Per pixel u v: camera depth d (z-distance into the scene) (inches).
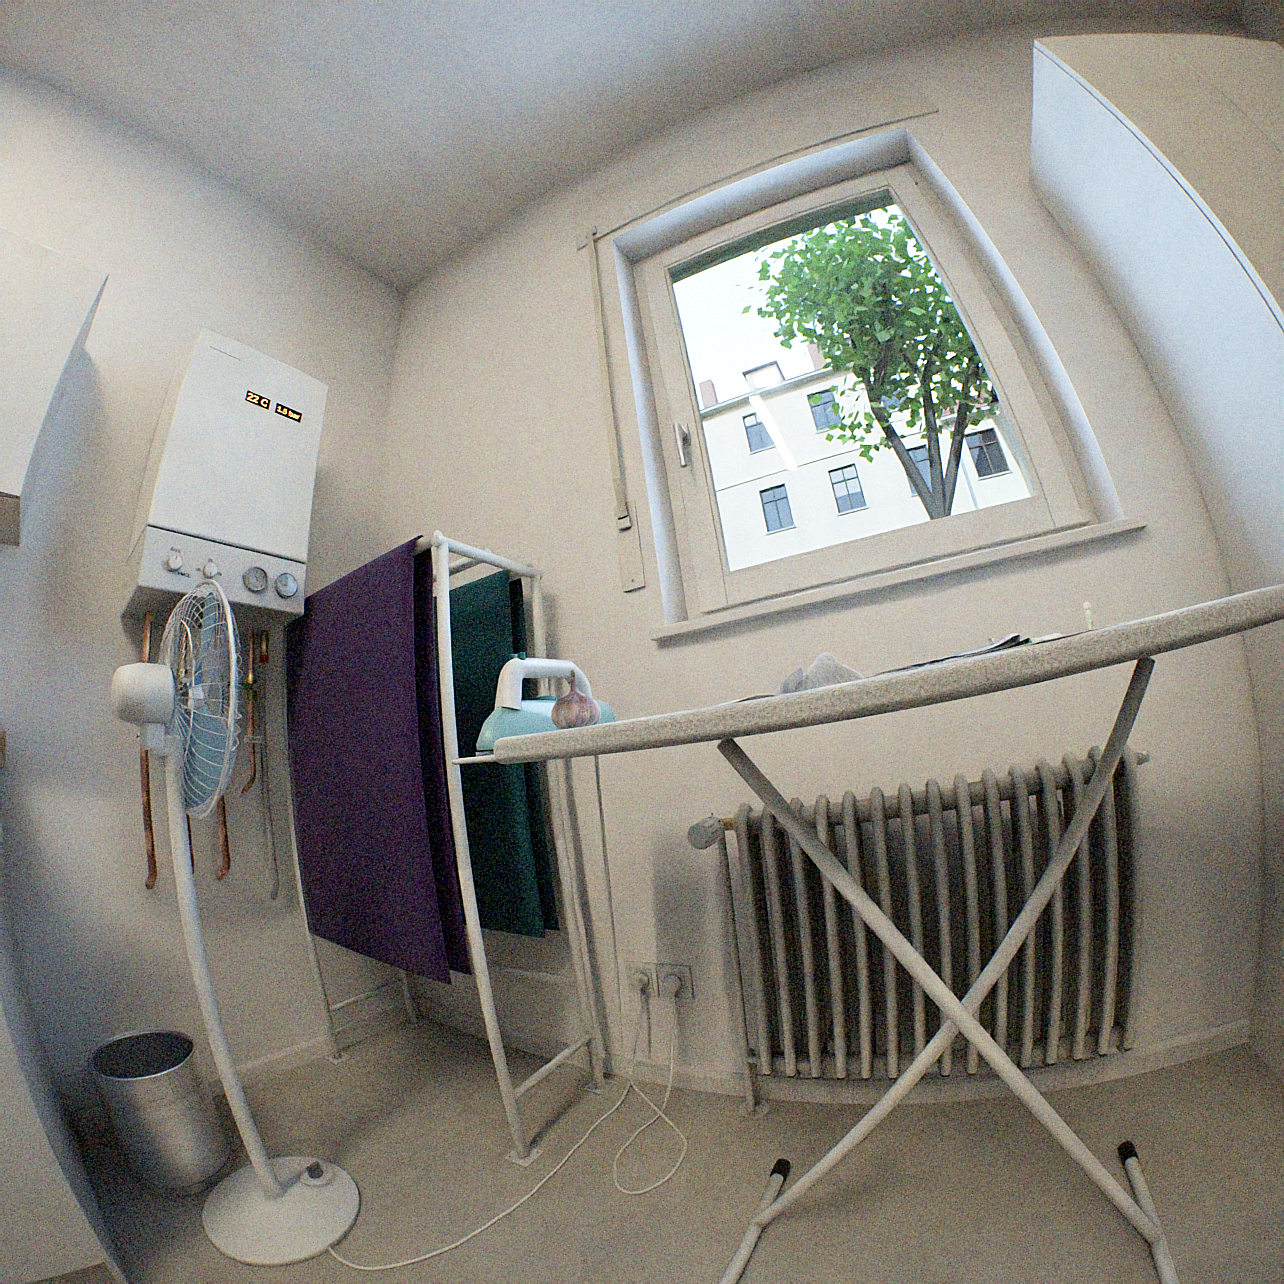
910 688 15.10
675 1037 40.62
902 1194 20.58
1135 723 27.71
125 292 34.75
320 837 42.92
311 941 44.97
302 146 45.15
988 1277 11.72
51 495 29.53
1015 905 30.10
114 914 29.08
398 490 68.53
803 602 39.64
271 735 49.93
